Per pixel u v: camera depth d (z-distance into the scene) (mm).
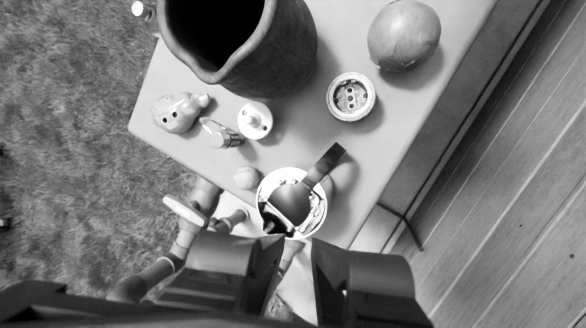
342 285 94
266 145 406
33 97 1476
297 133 392
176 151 446
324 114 379
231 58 216
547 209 438
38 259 1608
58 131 1461
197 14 277
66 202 1470
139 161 1346
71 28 1357
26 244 1571
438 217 804
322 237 398
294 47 264
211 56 305
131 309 66
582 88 507
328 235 395
